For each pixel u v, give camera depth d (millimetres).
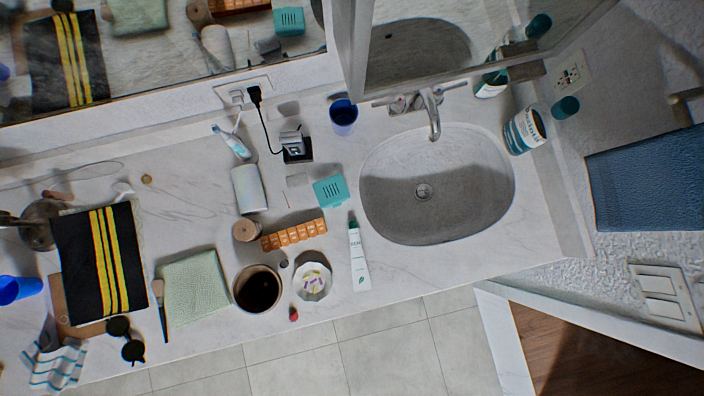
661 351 701
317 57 745
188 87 734
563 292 1011
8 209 932
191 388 1709
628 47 625
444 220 1111
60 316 898
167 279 894
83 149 851
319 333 1744
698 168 470
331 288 918
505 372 1731
